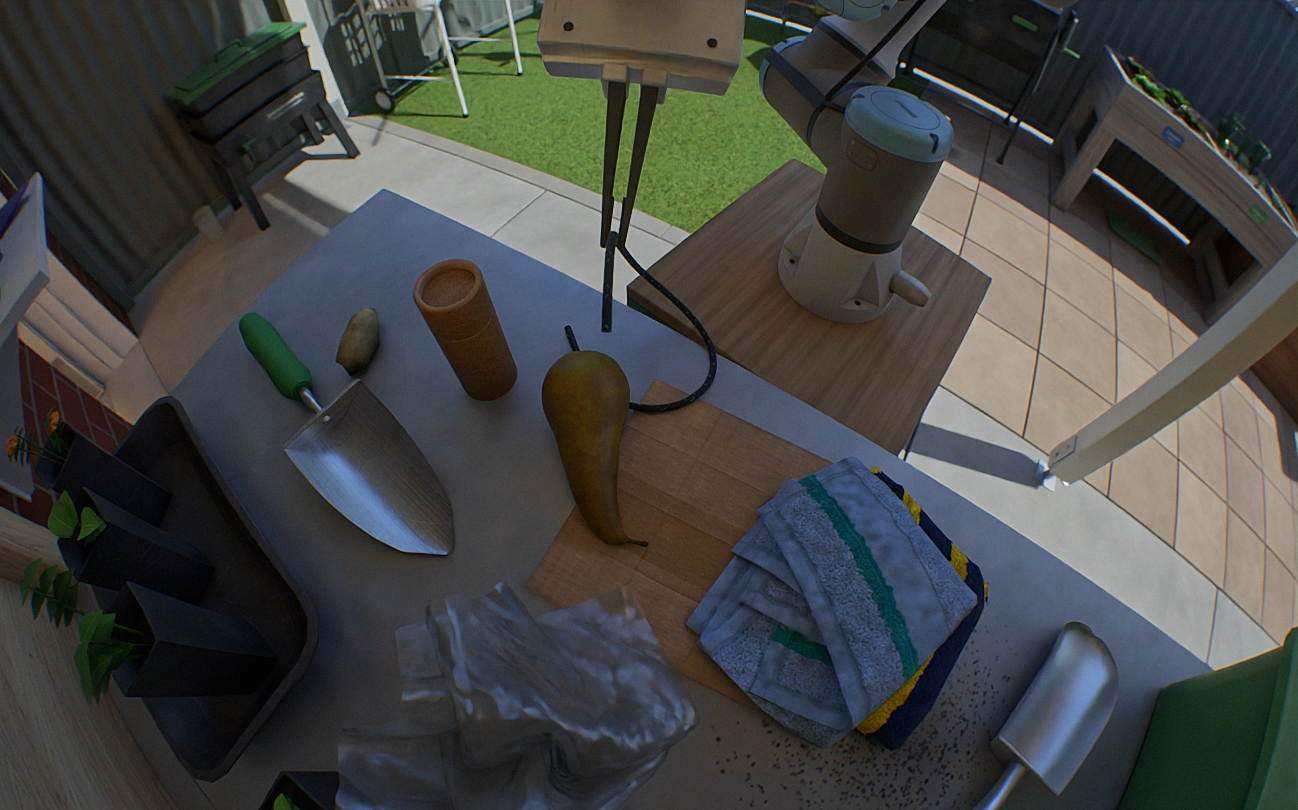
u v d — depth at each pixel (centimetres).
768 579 28.6
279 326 41.5
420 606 30.5
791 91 39.8
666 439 35.9
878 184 34.9
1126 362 145.6
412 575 31.5
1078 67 175.3
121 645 14.6
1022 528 117.1
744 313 47.8
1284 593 93.9
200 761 20.9
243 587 29.9
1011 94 216.8
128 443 31.3
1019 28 146.5
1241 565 103.7
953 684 27.8
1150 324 156.6
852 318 46.8
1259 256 114.9
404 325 41.2
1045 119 212.0
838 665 23.8
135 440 31.8
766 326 47.1
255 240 170.1
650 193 175.1
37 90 69.1
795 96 39.5
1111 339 150.7
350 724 26.4
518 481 34.8
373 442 35.4
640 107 27.0
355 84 205.4
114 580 20.6
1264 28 67.3
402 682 28.1
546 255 159.9
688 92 213.9
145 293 160.0
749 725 27.4
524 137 194.3
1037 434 130.9
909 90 232.2
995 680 27.7
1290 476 119.1
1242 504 115.3
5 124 62.8
